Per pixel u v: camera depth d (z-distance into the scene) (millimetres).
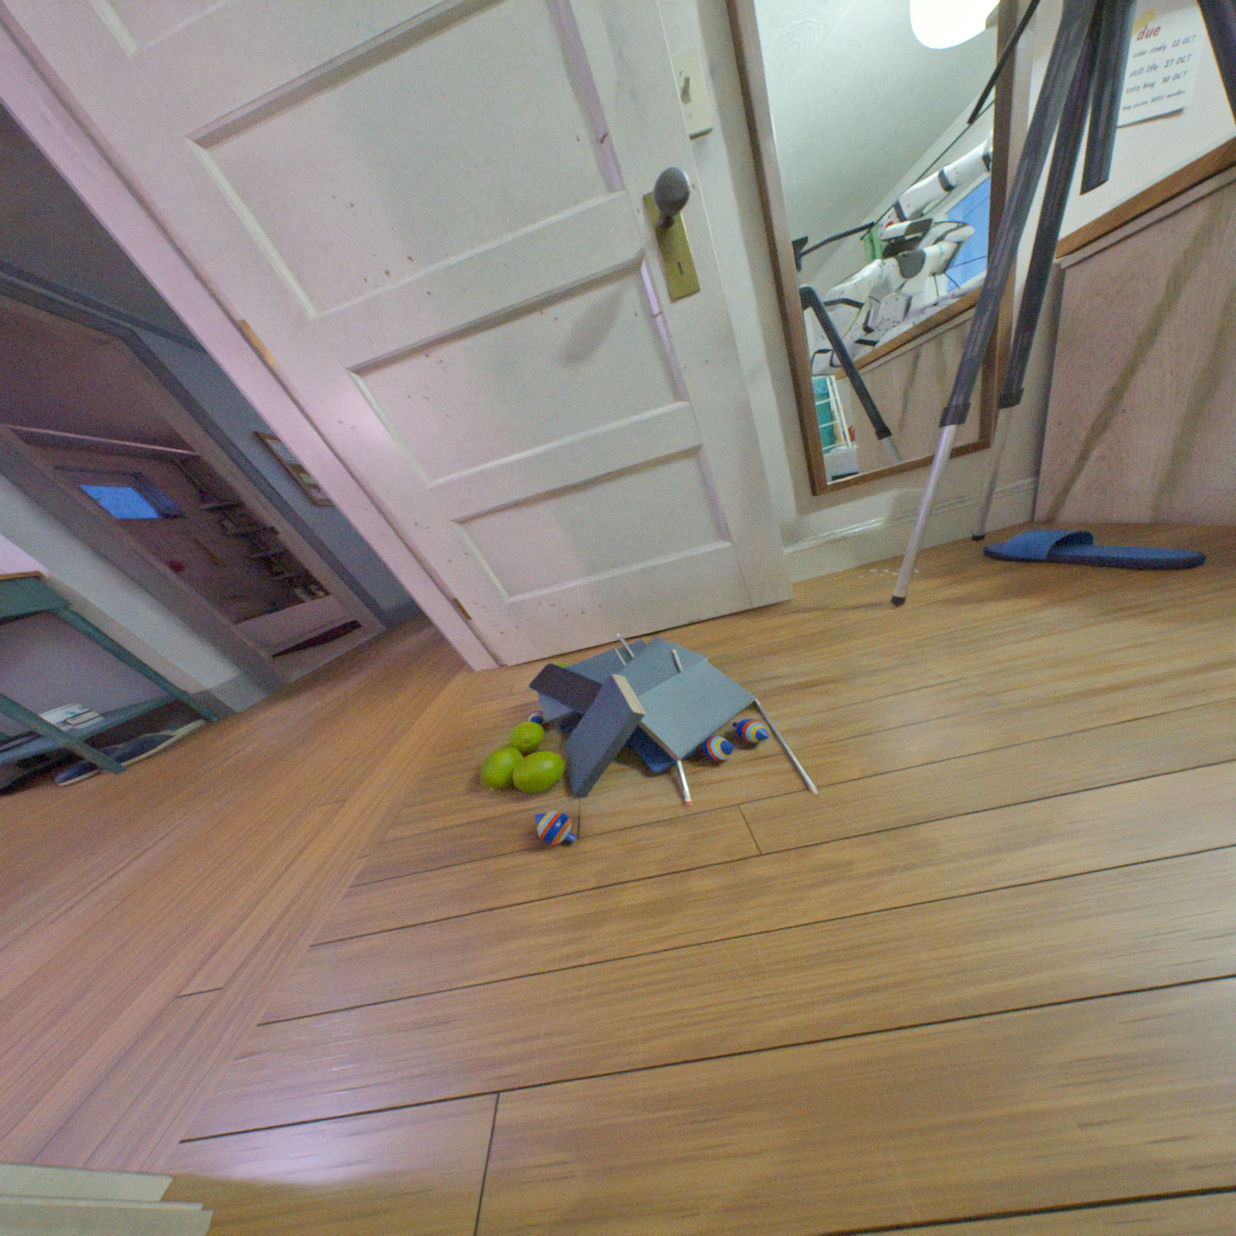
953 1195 154
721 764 419
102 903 487
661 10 515
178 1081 269
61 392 1890
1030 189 402
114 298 1469
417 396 631
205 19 429
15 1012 364
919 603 656
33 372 1715
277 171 497
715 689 505
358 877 408
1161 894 221
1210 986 185
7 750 1028
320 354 592
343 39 437
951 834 284
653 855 336
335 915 369
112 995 352
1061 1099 167
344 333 579
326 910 378
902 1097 179
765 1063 201
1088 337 672
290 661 2002
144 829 649
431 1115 217
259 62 445
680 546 769
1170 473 652
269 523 1824
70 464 2371
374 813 510
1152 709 338
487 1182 189
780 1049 205
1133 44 552
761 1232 157
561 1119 202
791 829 324
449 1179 193
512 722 651
